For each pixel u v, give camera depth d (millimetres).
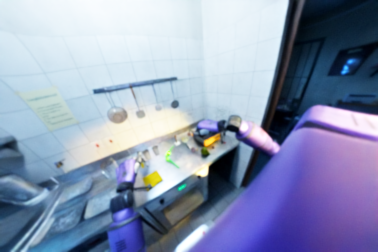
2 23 390
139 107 924
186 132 1346
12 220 554
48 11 431
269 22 516
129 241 310
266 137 505
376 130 110
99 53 623
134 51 733
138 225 363
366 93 1813
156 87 939
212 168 1772
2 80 433
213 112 1299
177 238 972
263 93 712
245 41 677
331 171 57
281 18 465
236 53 770
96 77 666
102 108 762
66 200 598
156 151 944
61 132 657
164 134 1178
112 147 918
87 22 524
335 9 1788
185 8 788
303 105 2881
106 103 765
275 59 571
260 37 589
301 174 61
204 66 1136
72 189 700
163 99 1025
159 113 1060
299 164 69
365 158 60
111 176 750
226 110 1096
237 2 603
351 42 1768
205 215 1144
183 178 717
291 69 2828
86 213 522
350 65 1857
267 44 574
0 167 530
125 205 384
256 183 72
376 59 1647
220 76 998
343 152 68
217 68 992
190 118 1329
